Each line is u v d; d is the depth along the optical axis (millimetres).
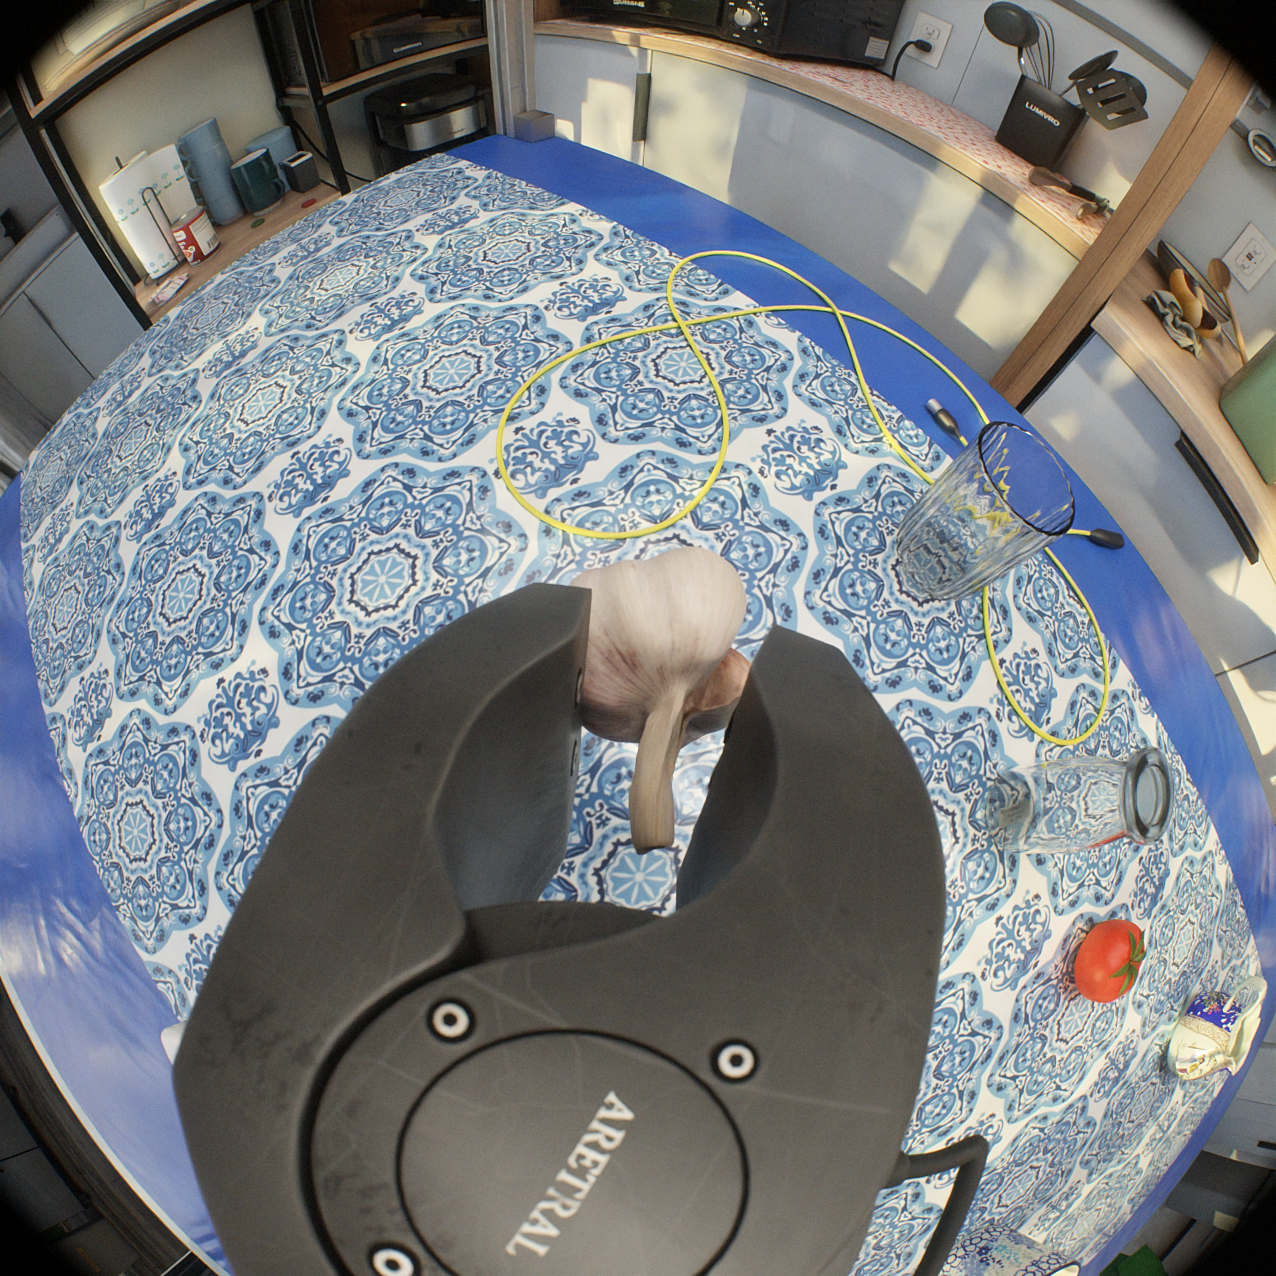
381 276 359
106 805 224
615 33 480
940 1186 179
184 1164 146
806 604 286
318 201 664
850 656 279
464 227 383
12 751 221
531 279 357
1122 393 324
